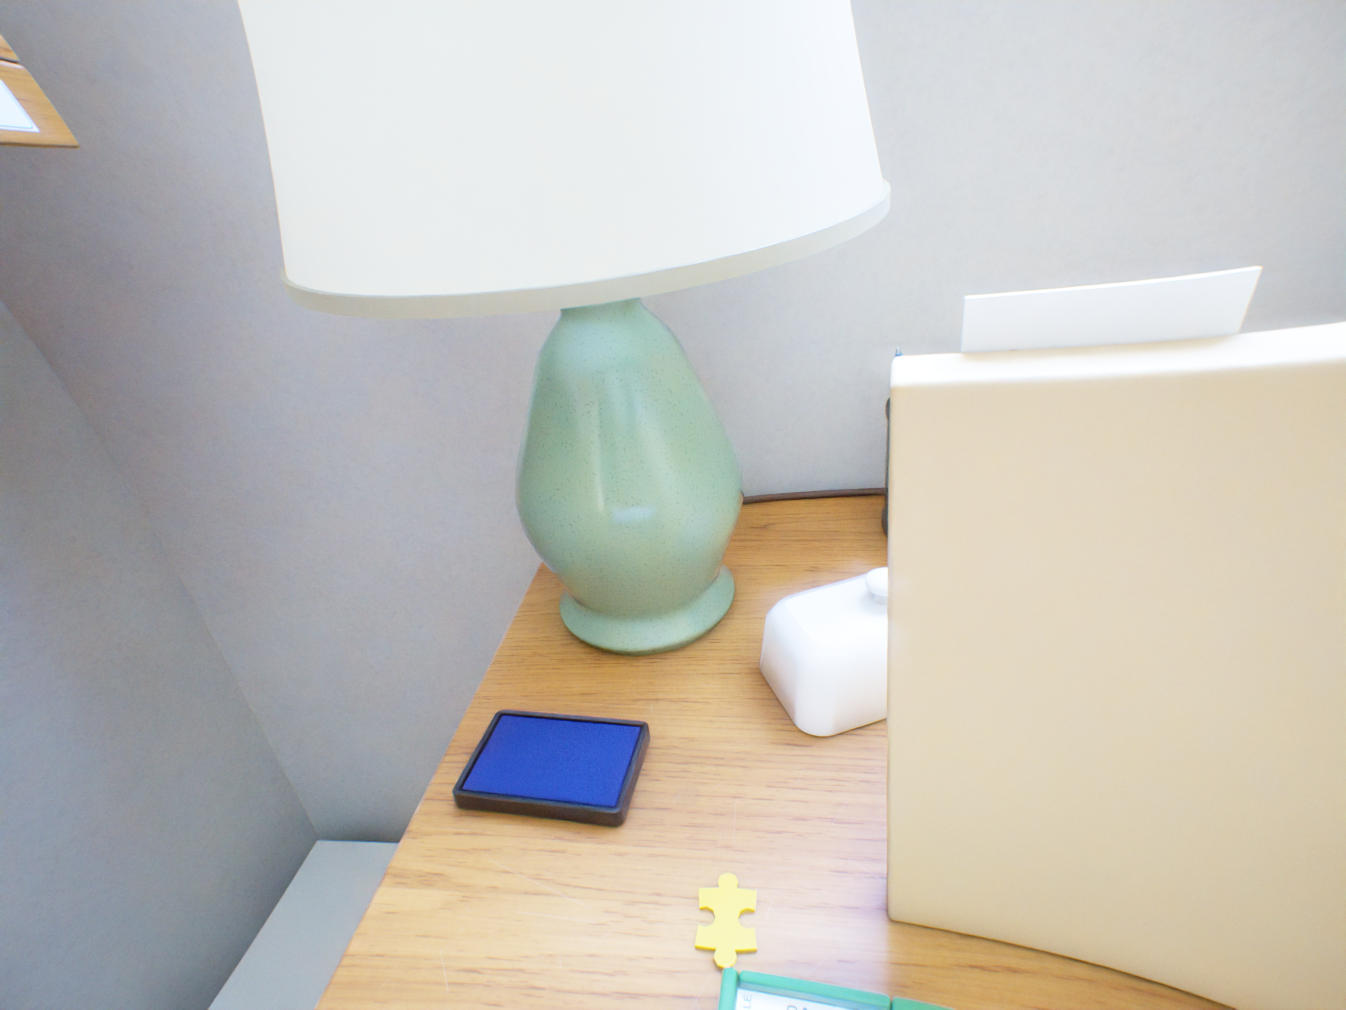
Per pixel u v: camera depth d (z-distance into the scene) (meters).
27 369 0.682
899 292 0.559
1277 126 0.489
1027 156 0.505
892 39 0.483
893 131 0.508
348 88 0.271
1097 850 0.267
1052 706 0.240
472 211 0.269
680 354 0.426
